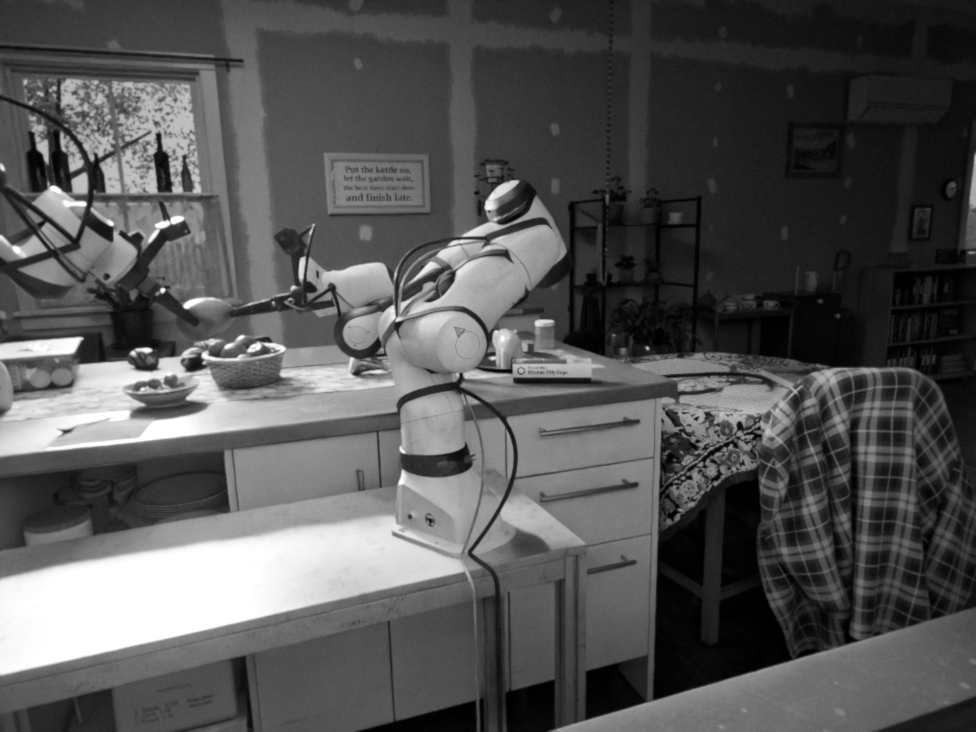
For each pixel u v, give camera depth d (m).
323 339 3.879
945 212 5.345
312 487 1.393
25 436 1.284
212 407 1.472
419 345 1.037
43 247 1.117
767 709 0.478
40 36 3.174
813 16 4.595
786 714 0.472
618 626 1.734
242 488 1.345
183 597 0.948
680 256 4.589
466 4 3.805
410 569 1.013
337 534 1.137
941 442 1.660
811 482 1.627
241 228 3.623
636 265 4.486
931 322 5.152
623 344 2.076
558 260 1.277
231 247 3.608
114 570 1.031
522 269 1.137
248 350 1.692
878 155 5.009
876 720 0.465
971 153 5.301
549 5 3.966
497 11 3.870
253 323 3.733
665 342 4.060
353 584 0.973
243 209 3.609
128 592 0.965
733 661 1.986
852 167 4.948
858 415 1.630
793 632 1.813
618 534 1.680
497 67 3.929
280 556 1.064
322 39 3.587
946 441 1.660
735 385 2.209
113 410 1.462
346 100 3.683
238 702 1.567
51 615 0.910
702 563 2.570
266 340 2.105
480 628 1.594
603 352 3.993
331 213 3.749
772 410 1.706
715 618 2.042
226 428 1.306
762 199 4.731
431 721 1.770
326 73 3.624
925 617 1.609
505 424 1.041
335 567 1.024
